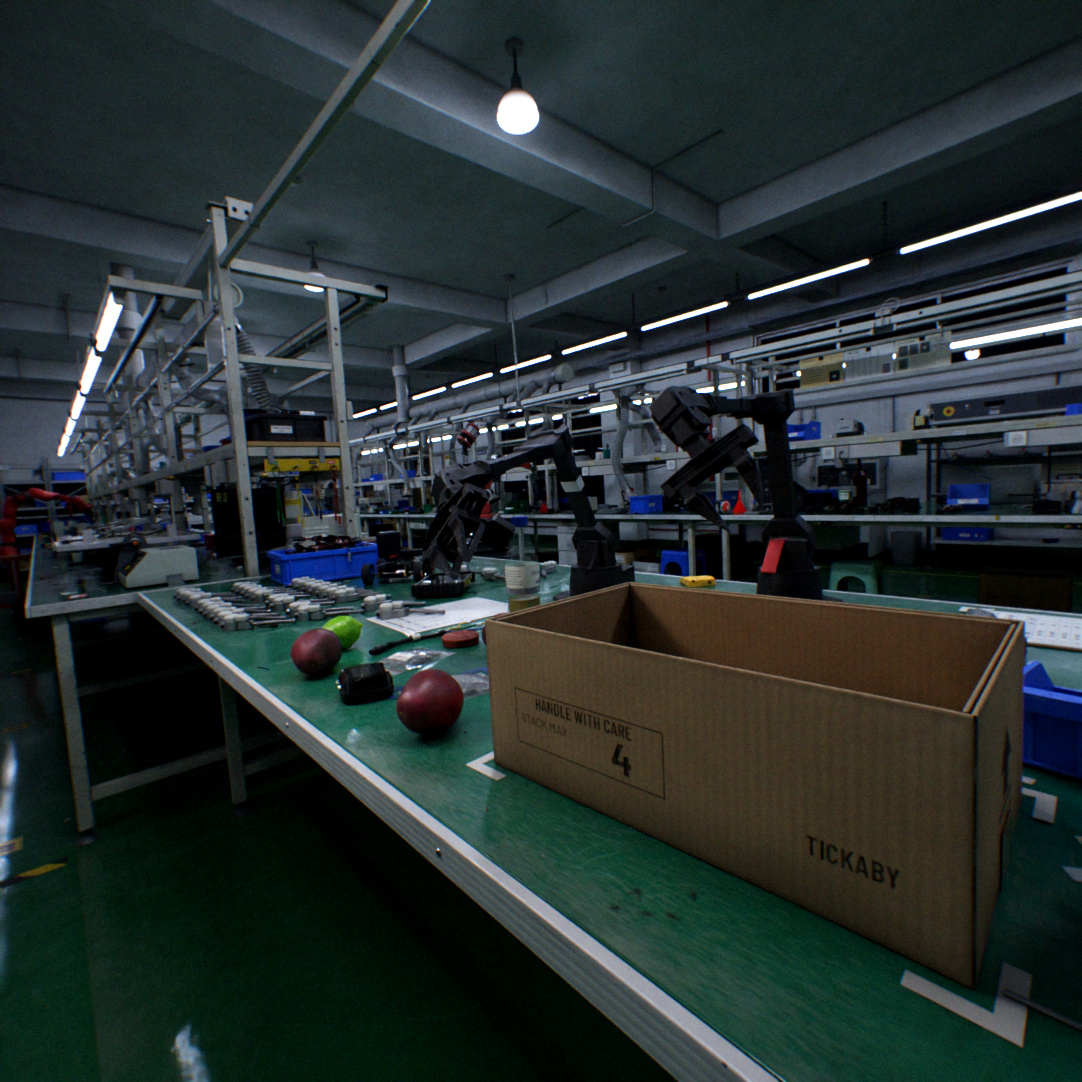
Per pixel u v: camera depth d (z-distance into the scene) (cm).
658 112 364.4
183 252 482.0
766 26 299.9
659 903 37.4
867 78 344.1
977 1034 27.9
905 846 31.6
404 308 635.0
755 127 385.6
